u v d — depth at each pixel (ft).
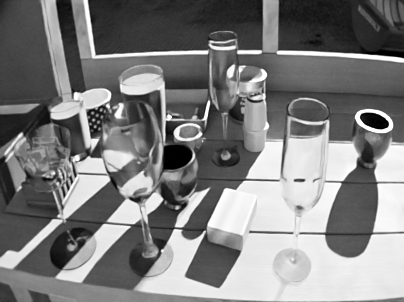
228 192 1.976
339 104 2.864
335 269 1.634
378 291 1.500
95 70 3.216
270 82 3.059
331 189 2.079
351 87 2.966
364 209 1.925
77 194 2.196
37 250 1.837
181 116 2.772
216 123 2.742
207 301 1.585
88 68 3.215
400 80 2.854
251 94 2.308
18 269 1.731
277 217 1.941
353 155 2.317
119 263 1.759
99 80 3.260
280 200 2.043
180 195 1.921
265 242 1.809
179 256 1.777
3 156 2.671
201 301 1.590
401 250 1.661
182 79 3.155
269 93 3.072
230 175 2.246
